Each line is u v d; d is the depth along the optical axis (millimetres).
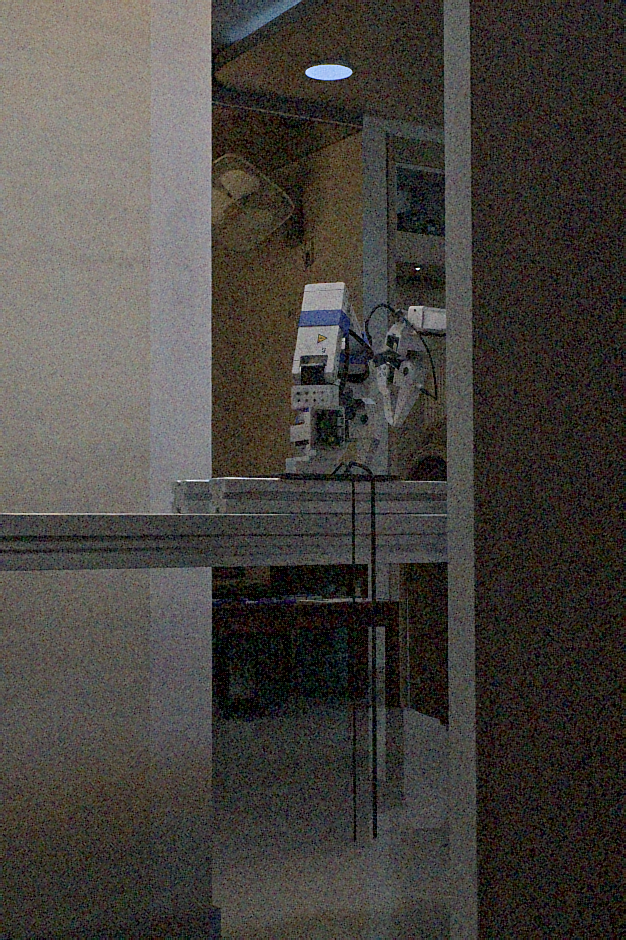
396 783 4261
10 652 2351
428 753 4825
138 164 2499
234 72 6327
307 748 4943
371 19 5673
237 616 5715
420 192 7532
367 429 1886
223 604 5892
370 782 4279
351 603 5964
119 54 2488
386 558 1686
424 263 7090
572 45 1227
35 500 2382
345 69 6233
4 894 2331
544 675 1248
